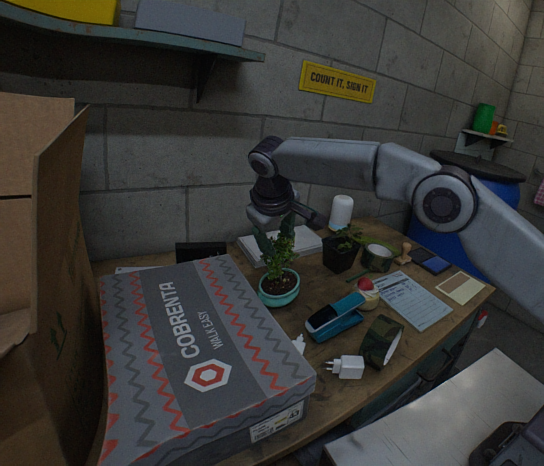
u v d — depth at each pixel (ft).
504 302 6.815
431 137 4.688
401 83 3.745
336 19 2.743
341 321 1.863
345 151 1.033
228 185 2.535
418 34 3.656
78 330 0.823
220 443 0.837
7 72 1.113
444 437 1.425
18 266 1.074
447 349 2.374
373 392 1.495
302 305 2.103
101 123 1.617
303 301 2.150
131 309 1.116
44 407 0.580
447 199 0.900
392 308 2.282
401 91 3.798
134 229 2.008
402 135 4.127
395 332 1.629
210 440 0.776
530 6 5.965
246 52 1.765
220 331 1.209
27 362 0.526
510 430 1.363
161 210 2.146
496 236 0.900
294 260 2.668
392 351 1.777
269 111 2.593
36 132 1.033
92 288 1.301
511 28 5.565
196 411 0.784
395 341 1.810
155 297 1.260
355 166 1.033
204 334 1.159
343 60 2.981
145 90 1.792
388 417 1.530
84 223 1.669
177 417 0.725
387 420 1.507
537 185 6.231
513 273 0.900
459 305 2.494
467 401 1.719
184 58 1.921
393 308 2.273
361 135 3.548
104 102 1.591
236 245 2.665
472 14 4.387
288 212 1.531
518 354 5.359
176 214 2.253
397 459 1.248
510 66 6.088
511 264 0.897
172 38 1.414
